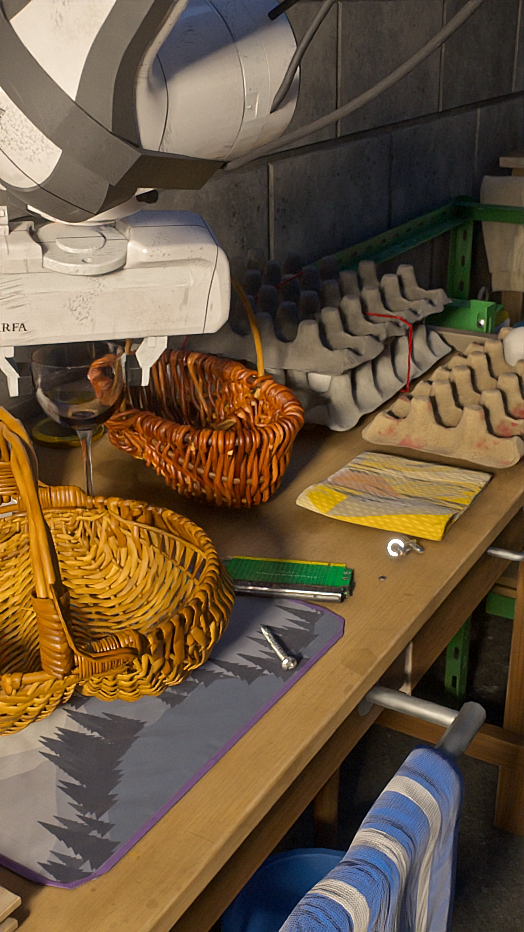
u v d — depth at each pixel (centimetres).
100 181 47.6
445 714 72.5
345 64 156.4
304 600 73.4
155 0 41.8
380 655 67.8
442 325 137.1
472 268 221.2
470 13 42.0
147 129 47.8
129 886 50.5
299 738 60.3
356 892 57.2
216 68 50.2
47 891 50.3
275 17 52.8
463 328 135.7
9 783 57.0
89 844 52.8
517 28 216.6
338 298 112.3
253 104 52.8
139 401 100.2
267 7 53.1
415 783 64.8
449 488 88.0
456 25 42.6
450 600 87.5
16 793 56.3
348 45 156.1
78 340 70.4
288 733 60.7
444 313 136.3
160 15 42.7
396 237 180.2
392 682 80.3
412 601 73.6
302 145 150.2
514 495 88.7
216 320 72.5
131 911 49.1
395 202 181.3
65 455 97.9
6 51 45.5
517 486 90.3
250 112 52.9
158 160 48.6
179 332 72.4
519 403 100.3
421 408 94.5
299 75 54.7
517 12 213.9
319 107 152.2
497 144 219.2
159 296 70.1
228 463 81.4
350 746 75.3
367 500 84.4
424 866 65.2
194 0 50.5
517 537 102.2
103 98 44.9
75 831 53.7
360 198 169.5
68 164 46.8
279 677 65.5
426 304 112.8
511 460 90.8
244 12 51.9
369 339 101.5
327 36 150.2
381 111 169.8
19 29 45.3
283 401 86.9
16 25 45.4
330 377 103.1
